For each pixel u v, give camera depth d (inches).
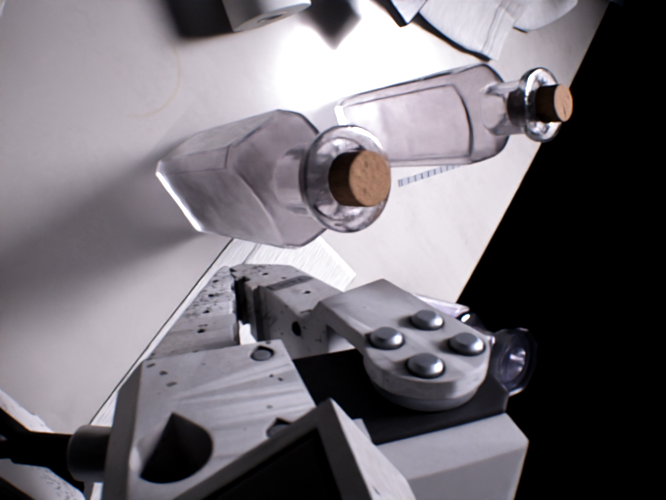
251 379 3.22
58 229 8.65
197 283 10.35
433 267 14.53
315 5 11.25
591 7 18.81
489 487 2.68
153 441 2.82
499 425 2.99
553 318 86.70
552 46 17.20
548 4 16.00
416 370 2.99
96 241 9.08
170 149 9.71
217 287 5.28
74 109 8.56
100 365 9.34
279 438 1.97
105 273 9.24
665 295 123.13
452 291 15.16
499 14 14.40
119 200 9.25
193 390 3.12
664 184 66.88
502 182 16.07
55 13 8.11
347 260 12.63
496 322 76.15
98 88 8.76
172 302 10.09
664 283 121.53
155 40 9.25
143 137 9.37
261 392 3.09
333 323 3.78
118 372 9.57
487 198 15.69
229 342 4.11
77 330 9.03
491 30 14.45
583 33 18.52
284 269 5.62
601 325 99.59
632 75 85.08
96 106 8.78
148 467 2.81
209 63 9.96
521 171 16.66
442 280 14.83
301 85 11.29
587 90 86.48
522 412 84.39
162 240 9.83
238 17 9.13
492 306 75.02
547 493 95.40
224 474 1.97
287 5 8.96
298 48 11.13
